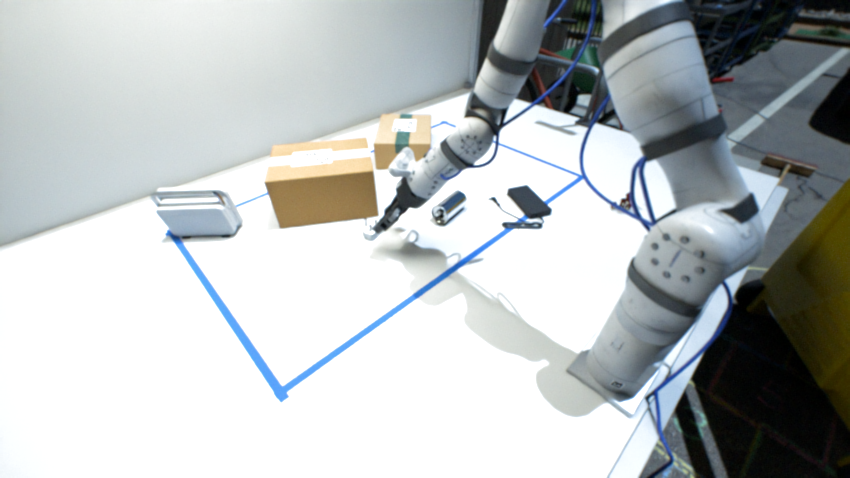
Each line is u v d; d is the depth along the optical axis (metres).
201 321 0.702
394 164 0.694
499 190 1.057
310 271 0.805
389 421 0.558
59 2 0.753
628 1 0.400
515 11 0.469
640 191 1.051
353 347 0.657
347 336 0.675
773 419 1.344
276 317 0.709
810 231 1.381
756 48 4.952
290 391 0.594
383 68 1.382
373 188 0.899
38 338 0.674
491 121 0.591
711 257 0.373
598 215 0.962
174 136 1.014
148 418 0.562
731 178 0.398
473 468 0.508
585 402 0.579
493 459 0.517
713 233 0.370
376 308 0.726
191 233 0.884
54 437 0.541
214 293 0.756
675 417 1.350
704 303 0.409
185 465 0.512
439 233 0.906
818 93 4.050
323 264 0.822
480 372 0.619
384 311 0.720
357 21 1.220
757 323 1.673
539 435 0.541
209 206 0.826
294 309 0.724
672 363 0.632
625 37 0.387
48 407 0.575
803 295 1.376
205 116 1.043
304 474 0.503
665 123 0.395
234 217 0.887
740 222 0.382
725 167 0.398
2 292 0.761
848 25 6.180
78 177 0.912
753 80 4.410
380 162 1.136
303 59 1.157
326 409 0.572
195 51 0.953
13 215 0.863
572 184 1.080
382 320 0.703
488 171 1.141
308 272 0.803
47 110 0.817
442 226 0.928
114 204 0.994
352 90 1.335
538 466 0.510
